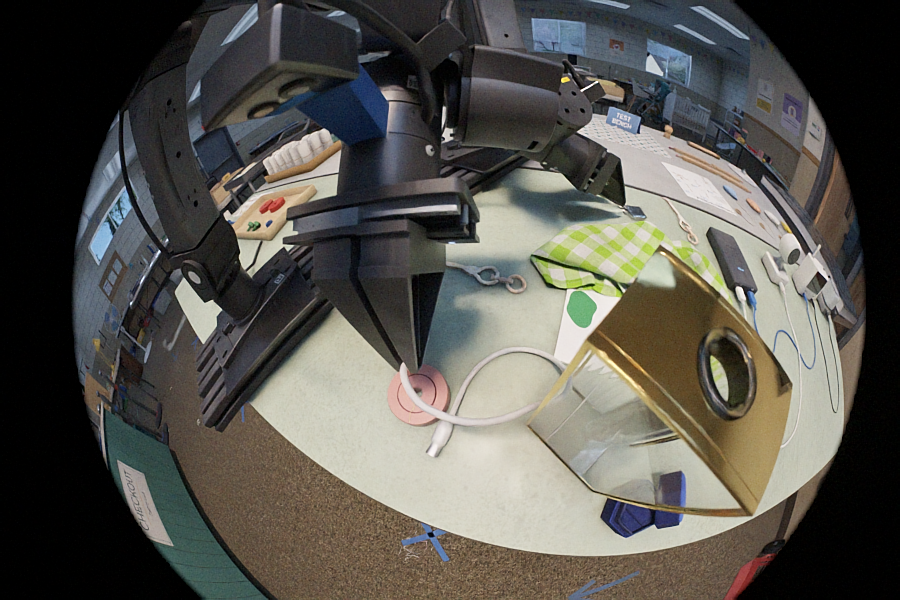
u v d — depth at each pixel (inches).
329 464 7.57
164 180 2.80
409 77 3.80
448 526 6.13
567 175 12.62
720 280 9.42
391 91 3.76
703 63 83.24
